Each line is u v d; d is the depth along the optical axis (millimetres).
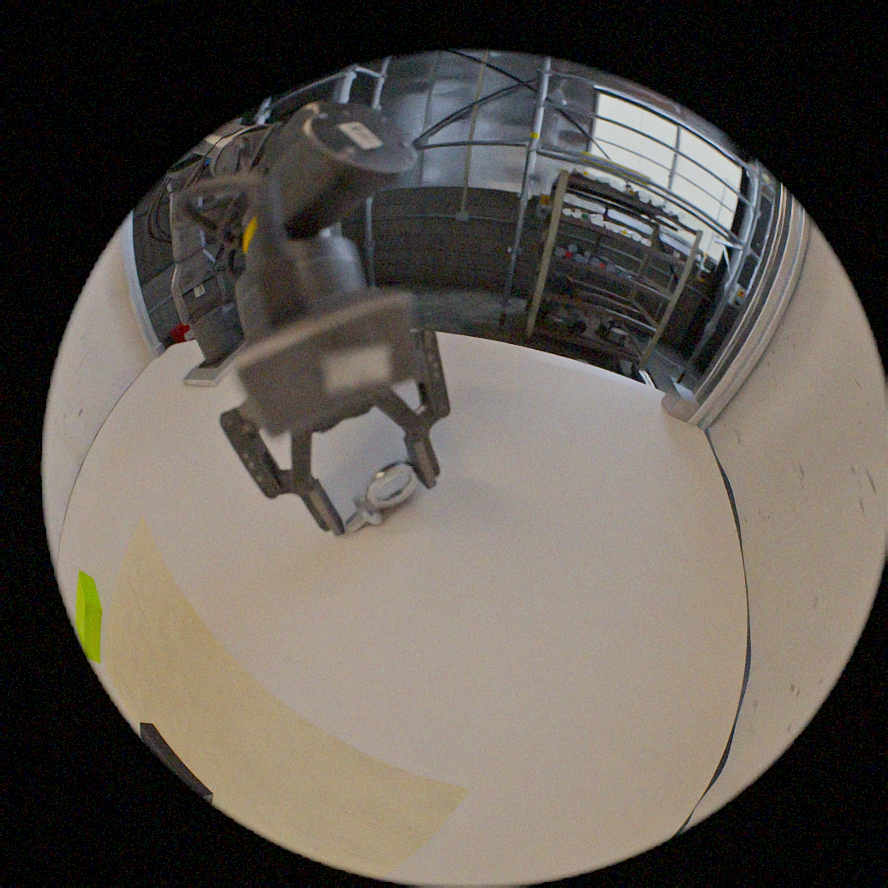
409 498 196
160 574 114
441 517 190
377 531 179
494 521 192
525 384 289
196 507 162
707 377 249
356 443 221
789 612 83
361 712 105
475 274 2401
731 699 86
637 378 1410
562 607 158
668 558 180
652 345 1447
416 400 258
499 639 144
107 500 118
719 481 239
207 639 102
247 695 89
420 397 175
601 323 1625
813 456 97
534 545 183
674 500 216
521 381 292
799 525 105
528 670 132
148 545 123
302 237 76
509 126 823
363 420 237
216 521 160
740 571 169
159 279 730
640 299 2126
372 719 104
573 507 204
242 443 109
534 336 1828
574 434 251
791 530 115
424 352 147
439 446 227
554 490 211
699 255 1370
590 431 256
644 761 74
